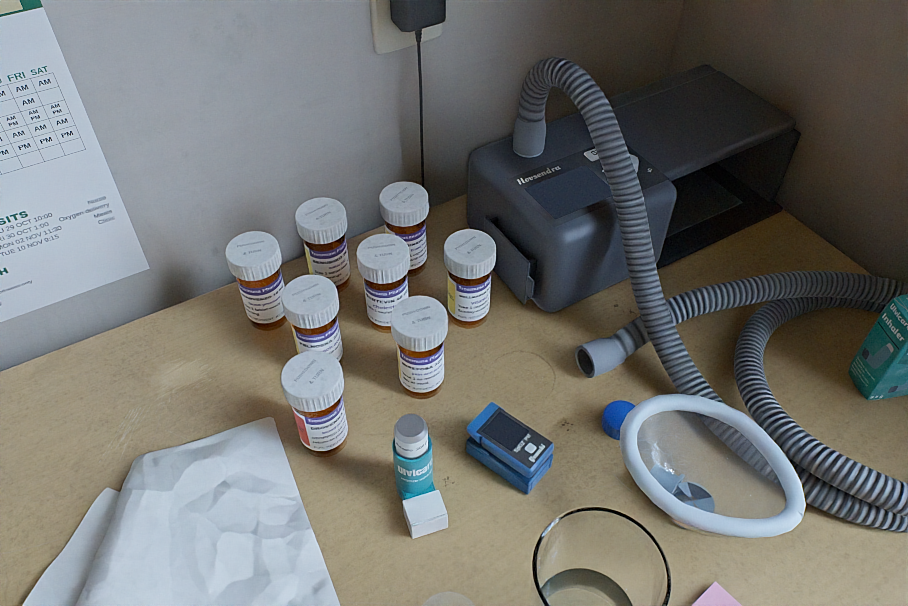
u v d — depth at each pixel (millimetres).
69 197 632
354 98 717
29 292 670
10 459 599
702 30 857
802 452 560
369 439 612
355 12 660
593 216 640
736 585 533
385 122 755
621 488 584
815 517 568
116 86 594
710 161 699
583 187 662
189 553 530
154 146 643
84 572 531
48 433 615
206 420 624
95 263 686
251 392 643
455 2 707
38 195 617
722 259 753
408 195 684
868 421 625
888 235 750
